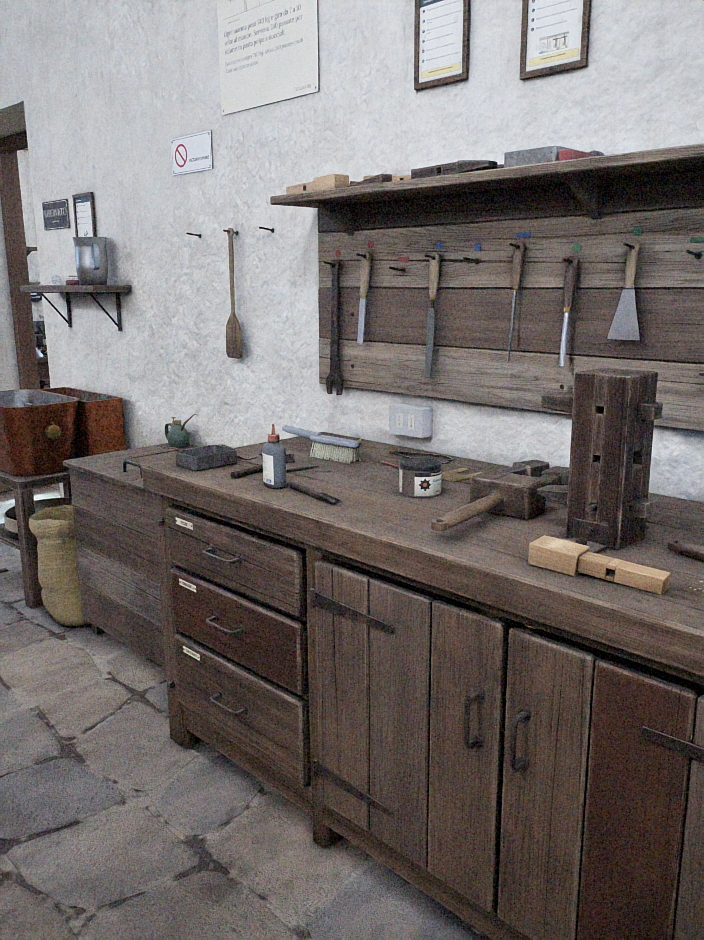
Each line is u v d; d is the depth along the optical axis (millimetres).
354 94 2355
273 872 1878
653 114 1753
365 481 2011
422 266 2248
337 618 1730
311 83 2463
